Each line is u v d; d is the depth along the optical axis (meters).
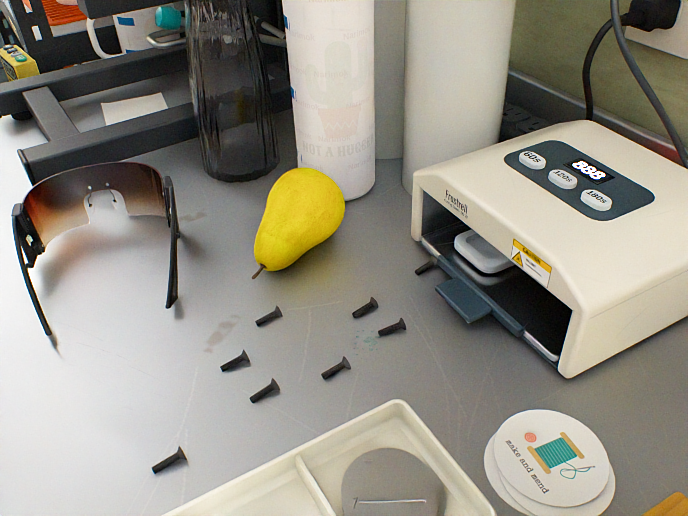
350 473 0.364
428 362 0.444
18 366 0.454
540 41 0.703
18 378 0.445
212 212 0.599
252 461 0.386
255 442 0.397
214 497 0.349
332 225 0.526
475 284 0.483
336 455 0.383
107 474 0.383
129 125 0.658
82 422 0.413
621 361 0.439
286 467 0.369
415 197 0.518
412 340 0.461
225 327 0.478
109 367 0.450
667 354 0.443
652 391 0.418
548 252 0.397
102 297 0.509
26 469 0.387
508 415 0.407
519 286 0.489
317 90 0.532
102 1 0.650
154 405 0.422
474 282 0.495
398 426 0.398
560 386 0.424
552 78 0.707
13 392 0.435
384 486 0.357
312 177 0.517
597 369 0.434
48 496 0.372
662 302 0.427
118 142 0.643
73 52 0.903
